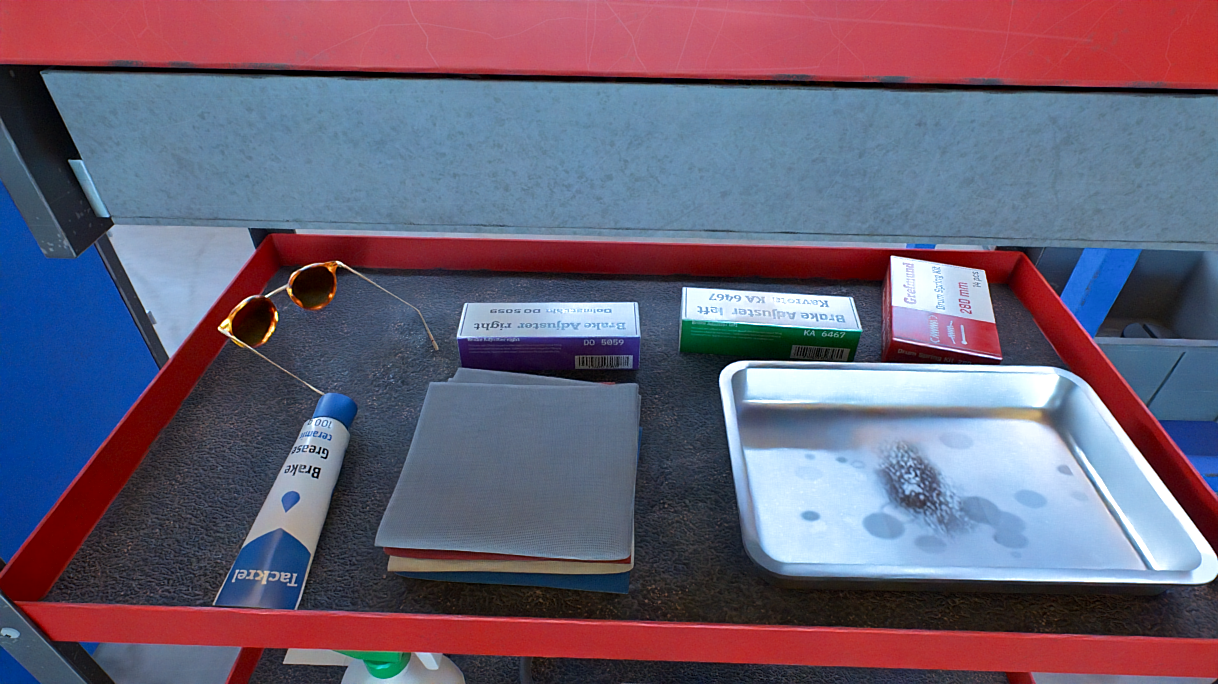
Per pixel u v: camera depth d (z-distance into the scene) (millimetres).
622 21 203
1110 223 288
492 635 421
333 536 498
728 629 410
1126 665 423
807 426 583
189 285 1593
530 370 637
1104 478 533
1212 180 275
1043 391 590
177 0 202
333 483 517
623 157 276
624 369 638
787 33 203
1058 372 583
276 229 744
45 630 432
